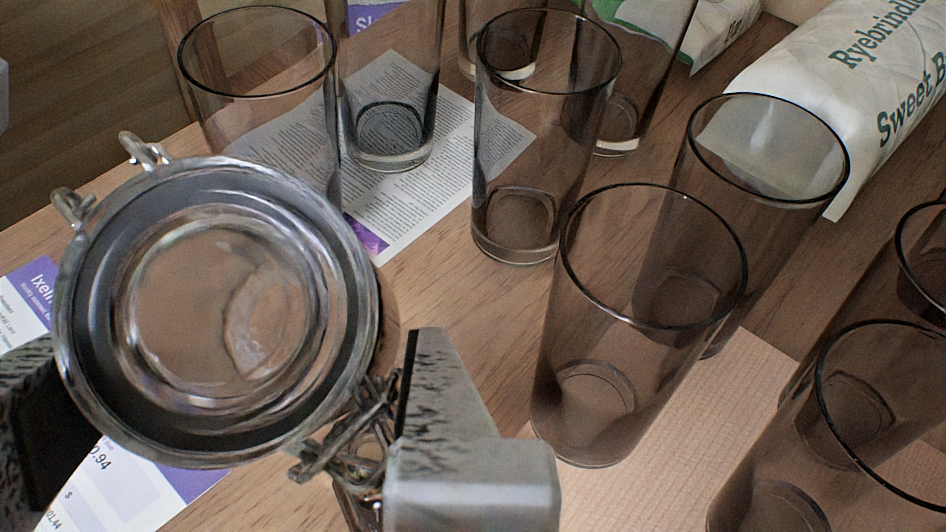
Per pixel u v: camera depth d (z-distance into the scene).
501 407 0.446
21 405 0.108
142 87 1.217
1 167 1.095
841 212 0.503
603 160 0.594
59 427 0.117
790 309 0.512
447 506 0.082
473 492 0.082
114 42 1.131
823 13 0.576
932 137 0.648
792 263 0.539
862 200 0.589
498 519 0.083
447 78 0.646
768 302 0.514
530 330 0.484
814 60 0.515
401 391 0.117
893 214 0.581
